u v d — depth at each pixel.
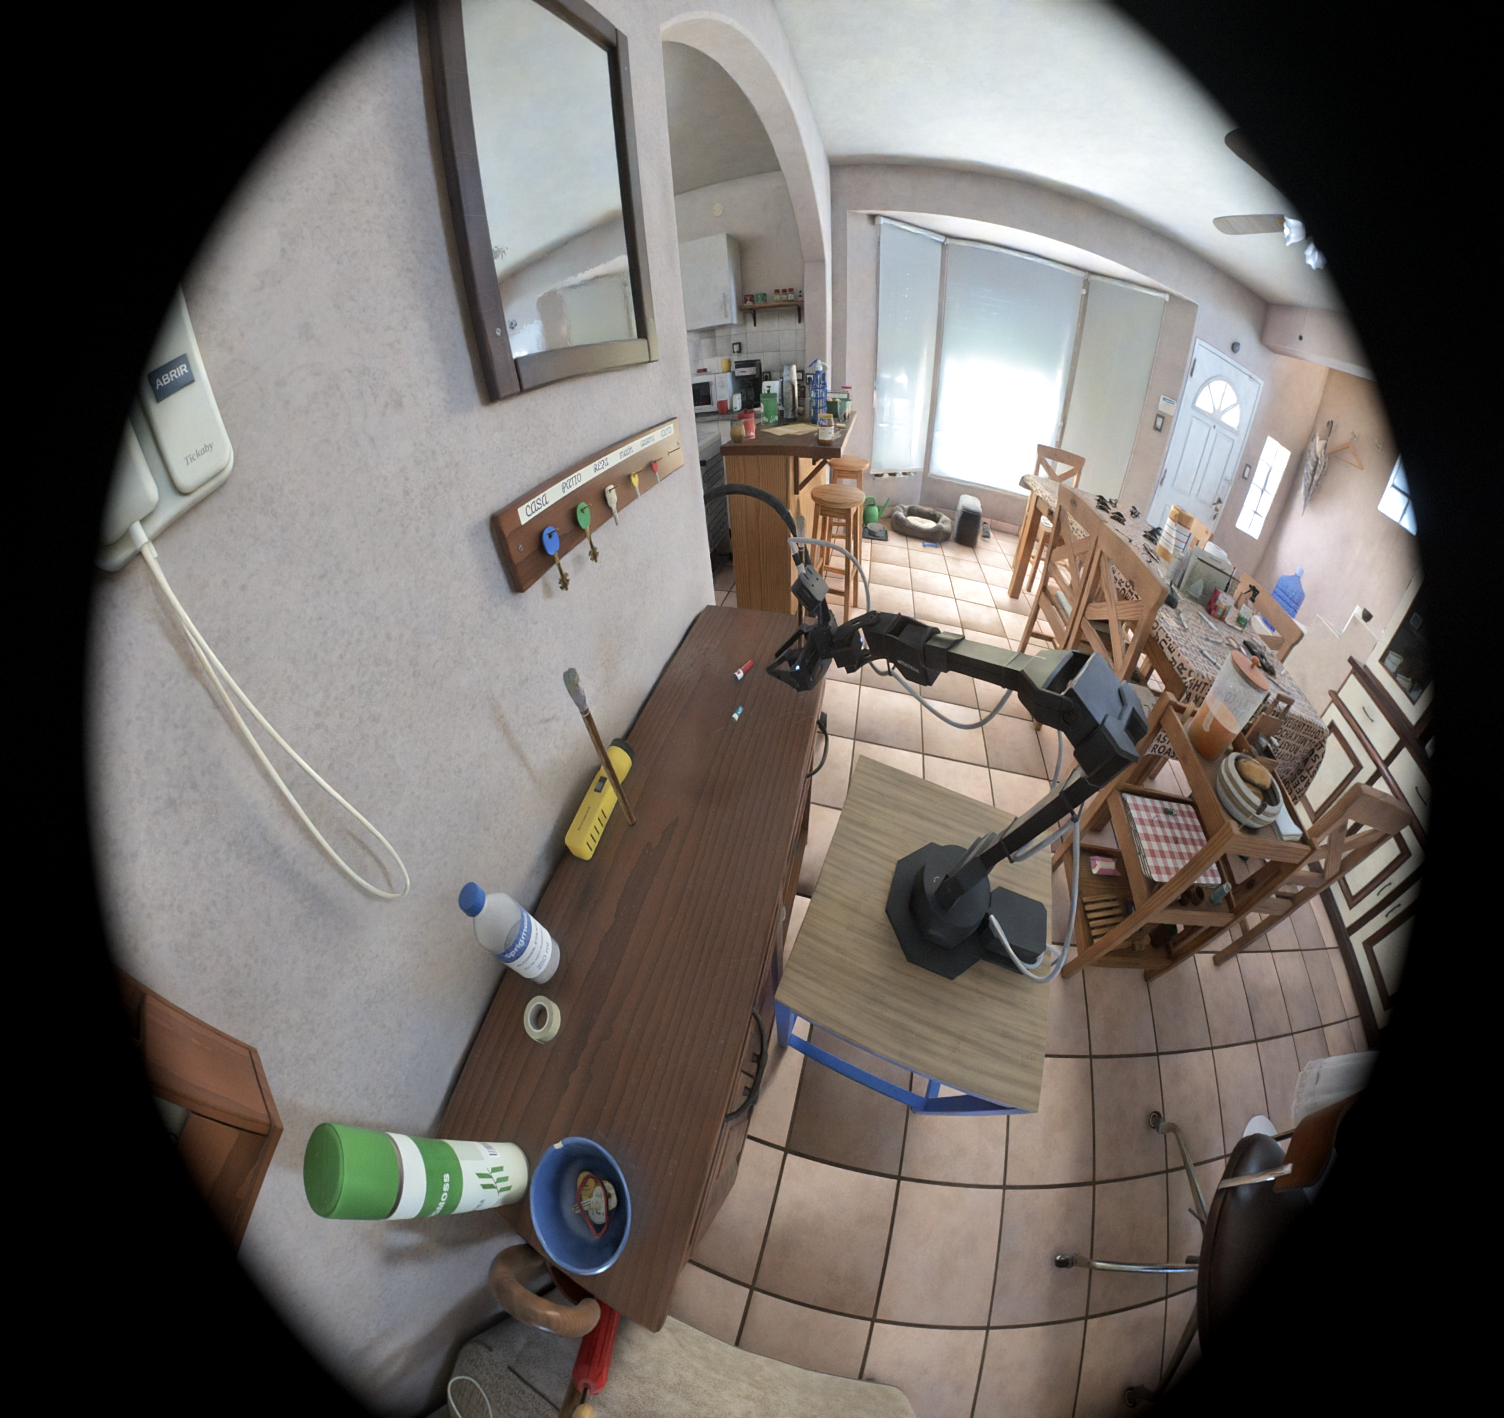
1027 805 1.374
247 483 0.097
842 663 0.549
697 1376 0.298
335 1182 0.080
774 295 2.251
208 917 0.084
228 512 0.089
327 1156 0.087
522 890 0.438
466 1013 0.335
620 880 0.476
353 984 0.201
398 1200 0.112
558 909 0.449
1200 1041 0.626
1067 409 2.363
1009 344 2.264
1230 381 1.160
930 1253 0.551
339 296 0.114
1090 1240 0.434
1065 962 0.963
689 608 0.849
